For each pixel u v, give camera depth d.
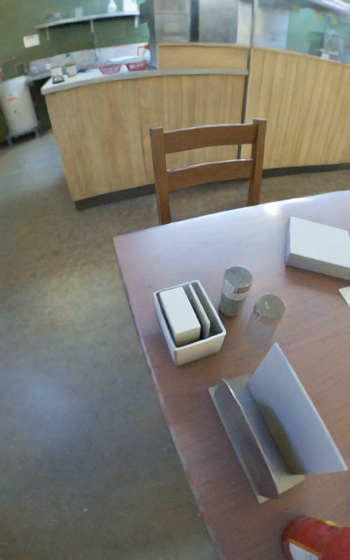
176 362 0.312
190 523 0.671
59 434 0.880
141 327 0.363
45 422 0.907
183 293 0.322
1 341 1.149
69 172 1.628
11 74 2.678
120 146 1.619
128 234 0.496
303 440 0.196
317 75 1.529
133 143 1.632
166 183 0.771
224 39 1.332
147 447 0.862
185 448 0.257
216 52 1.305
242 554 0.174
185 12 1.147
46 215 1.849
